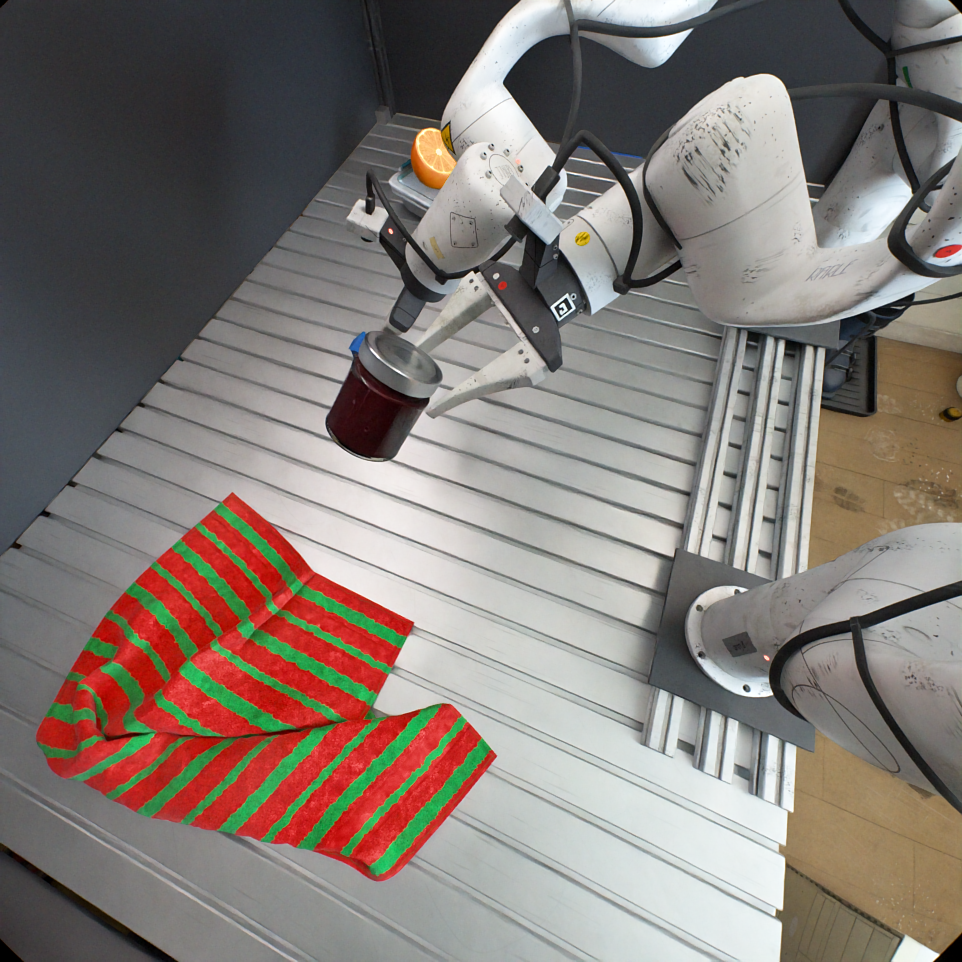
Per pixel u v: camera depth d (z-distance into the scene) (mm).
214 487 692
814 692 269
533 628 583
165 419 753
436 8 939
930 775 217
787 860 1039
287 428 735
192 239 768
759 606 420
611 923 457
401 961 451
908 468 1451
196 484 696
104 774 510
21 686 577
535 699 547
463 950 453
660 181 279
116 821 511
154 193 689
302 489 685
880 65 784
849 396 1569
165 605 596
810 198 936
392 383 346
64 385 657
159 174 688
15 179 543
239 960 457
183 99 689
